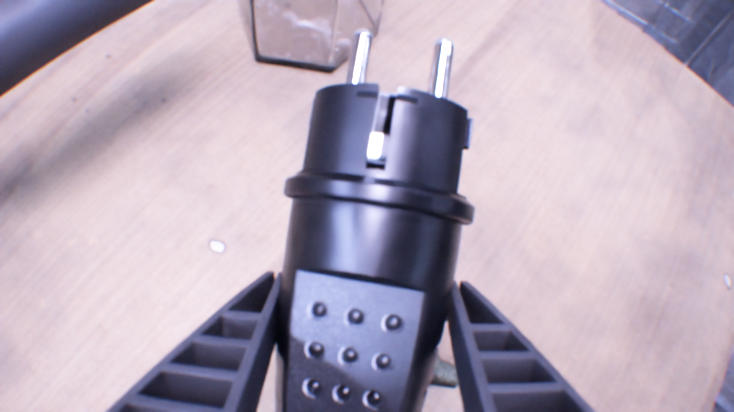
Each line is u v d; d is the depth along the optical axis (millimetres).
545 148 247
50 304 182
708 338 211
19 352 170
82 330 180
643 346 206
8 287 181
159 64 242
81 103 226
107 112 225
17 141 212
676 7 1349
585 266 221
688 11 1621
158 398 76
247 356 83
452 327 106
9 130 214
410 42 267
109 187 209
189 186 214
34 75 230
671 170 254
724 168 263
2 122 215
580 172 244
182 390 79
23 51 131
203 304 193
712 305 220
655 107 275
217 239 205
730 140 275
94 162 213
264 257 205
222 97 237
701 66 610
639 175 249
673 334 210
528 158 243
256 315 97
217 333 95
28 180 204
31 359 170
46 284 185
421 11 280
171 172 216
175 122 227
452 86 257
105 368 175
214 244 204
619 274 221
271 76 245
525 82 266
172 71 240
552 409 78
